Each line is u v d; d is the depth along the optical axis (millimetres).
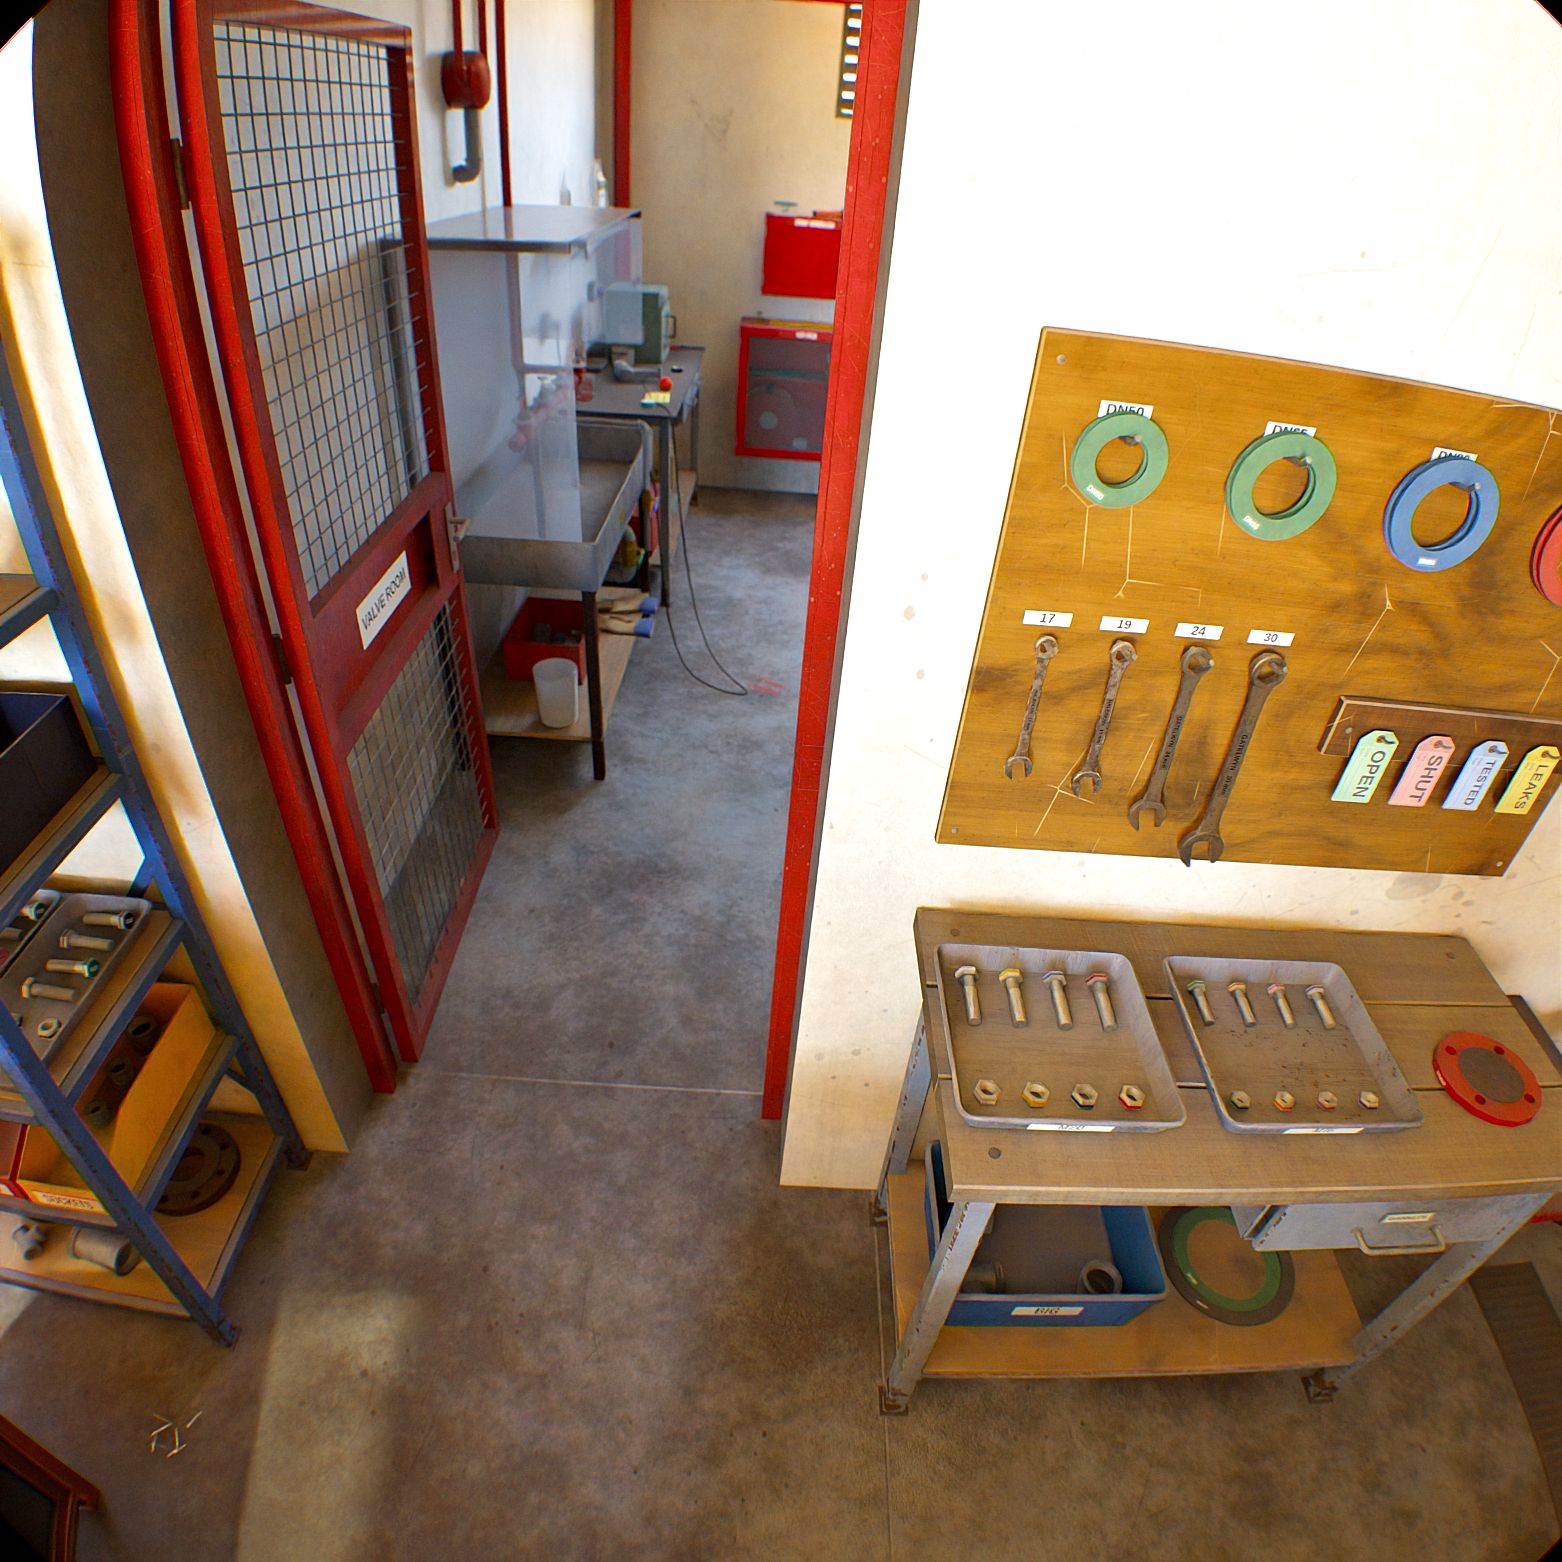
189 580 1268
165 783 1351
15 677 1239
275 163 1656
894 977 1581
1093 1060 1243
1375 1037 1267
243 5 1052
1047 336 960
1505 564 1095
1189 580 1123
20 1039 1069
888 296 957
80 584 1154
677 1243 1853
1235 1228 1740
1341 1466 1539
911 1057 1618
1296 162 862
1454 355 967
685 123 4451
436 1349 1635
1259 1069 1246
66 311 950
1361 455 1023
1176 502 1065
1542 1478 1470
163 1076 1458
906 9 911
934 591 1157
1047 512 1076
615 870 2748
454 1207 1871
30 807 1134
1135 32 802
